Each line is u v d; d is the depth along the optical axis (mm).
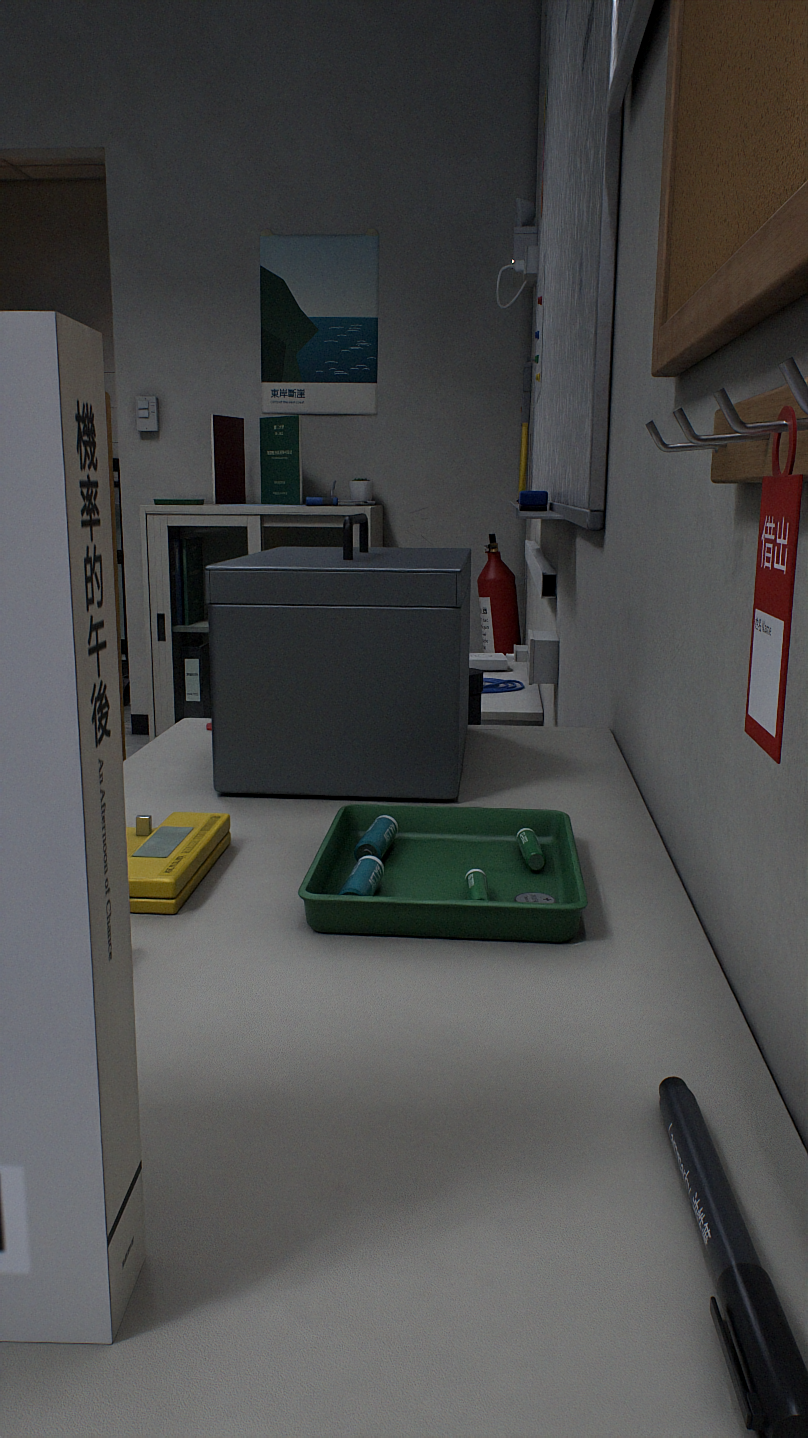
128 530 4118
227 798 715
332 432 3975
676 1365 254
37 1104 247
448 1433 236
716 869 491
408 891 546
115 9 3754
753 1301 256
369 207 3808
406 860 591
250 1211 307
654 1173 325
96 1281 256
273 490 3873
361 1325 266
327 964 466
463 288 3834
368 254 3839
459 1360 255
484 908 483
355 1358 256
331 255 3848
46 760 230
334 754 703
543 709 2244
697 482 561
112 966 255
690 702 566
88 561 234
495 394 3897
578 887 501
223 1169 326
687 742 572
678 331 533
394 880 561
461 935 490
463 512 3991
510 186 3753
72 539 223
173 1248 292
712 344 486
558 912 482
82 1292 257
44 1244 254
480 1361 255
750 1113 357
